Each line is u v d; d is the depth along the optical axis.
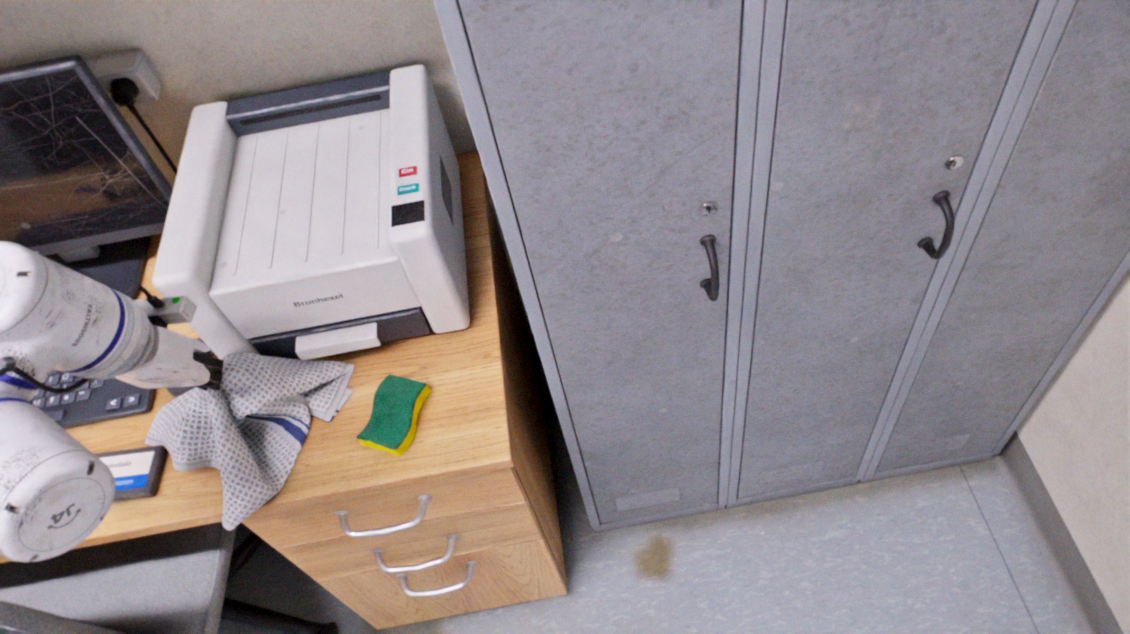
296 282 1.084
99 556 1.368
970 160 0.955
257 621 1.637
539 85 0.776
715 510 1.763
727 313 1.144
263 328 1.152
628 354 1.185
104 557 1.364
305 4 1.209
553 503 1.712
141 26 1.199
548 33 0.732
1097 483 1.433
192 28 1.213
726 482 1.622
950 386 1.426
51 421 0.733
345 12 1.229
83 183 1.183
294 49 1.266
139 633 1.279
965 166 0.962
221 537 1.373
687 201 0.939
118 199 1.213
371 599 1.512
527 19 0.717
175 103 1.312
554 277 1.015
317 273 1.078
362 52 1.288
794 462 1.592
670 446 1.452
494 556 1.428
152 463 1.136
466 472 1.104
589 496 1.577
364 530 1.169
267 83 1.308
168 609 1.298
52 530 0.683
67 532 0.696
